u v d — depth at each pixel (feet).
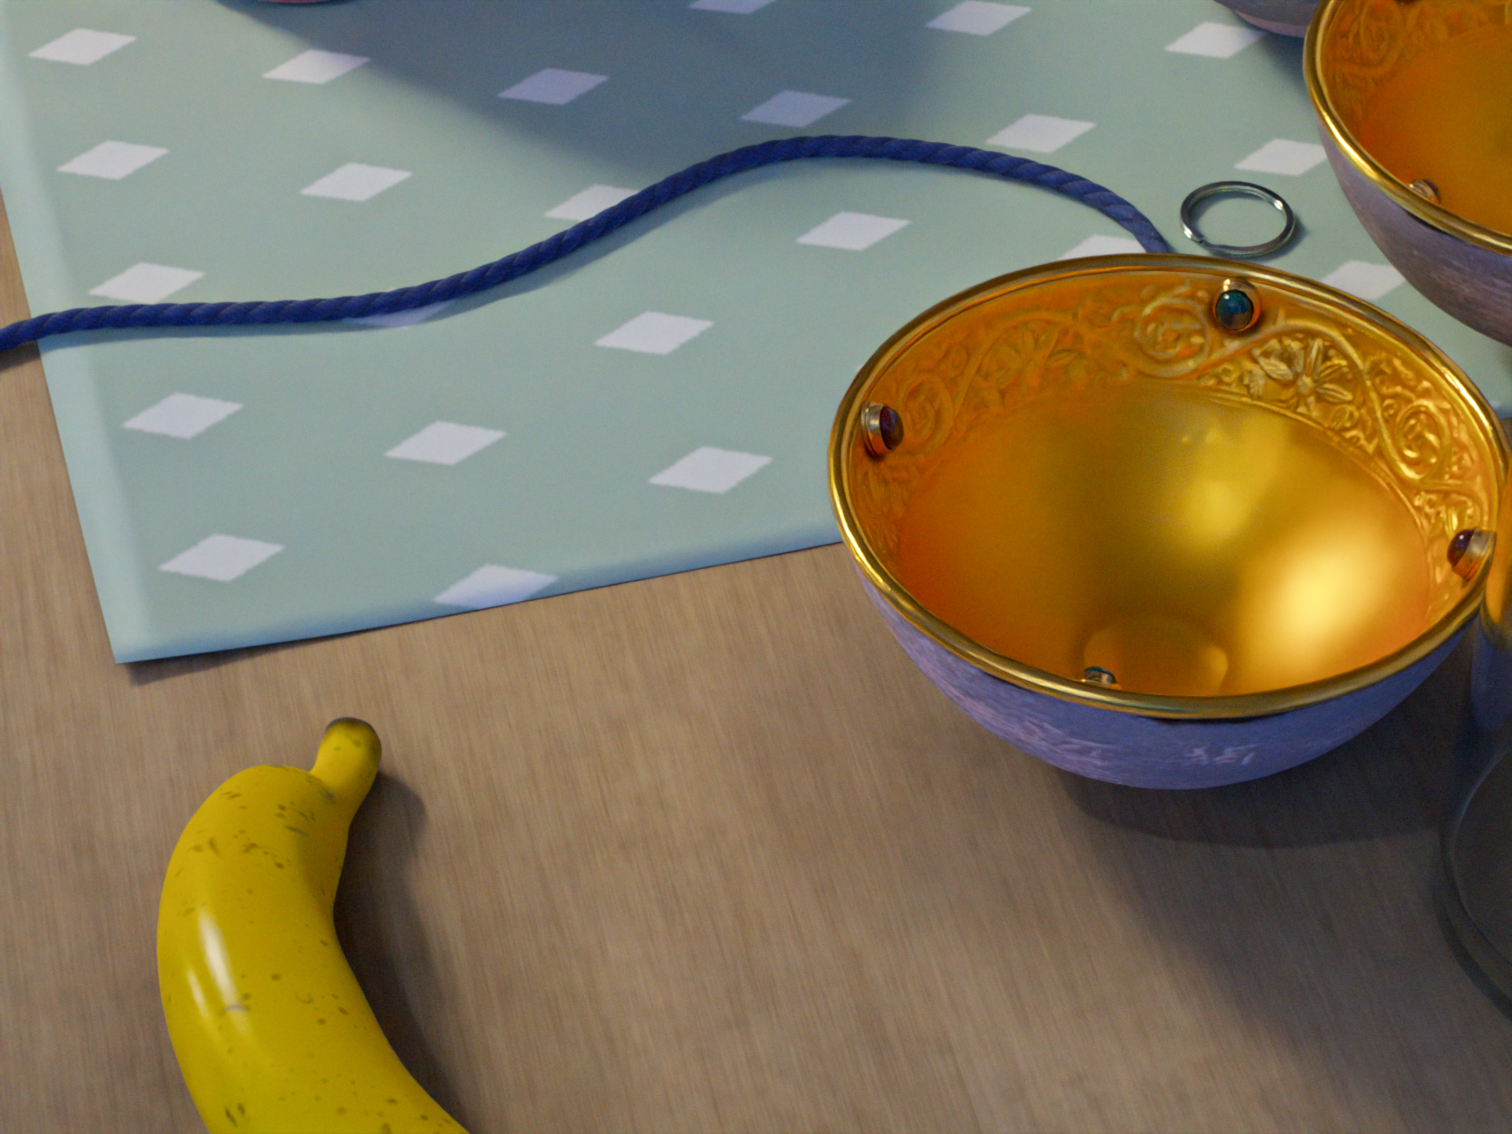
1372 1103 2.379
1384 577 2.564
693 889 2.499
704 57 3.117
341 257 2.941
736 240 2.958
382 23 3.151
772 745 2.589
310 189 2.997
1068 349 2.638
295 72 3.103
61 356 2.855
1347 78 2.845
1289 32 3.134
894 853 2.522
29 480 2.765
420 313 2.896
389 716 2.605
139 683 2.624
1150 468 2.653
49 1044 2.403
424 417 2.814
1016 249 2.954
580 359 2.860
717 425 2.810
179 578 2.691
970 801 2.555
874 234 2.965
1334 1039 2.415
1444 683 2.634
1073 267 2.619
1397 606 2.539
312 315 2.877
